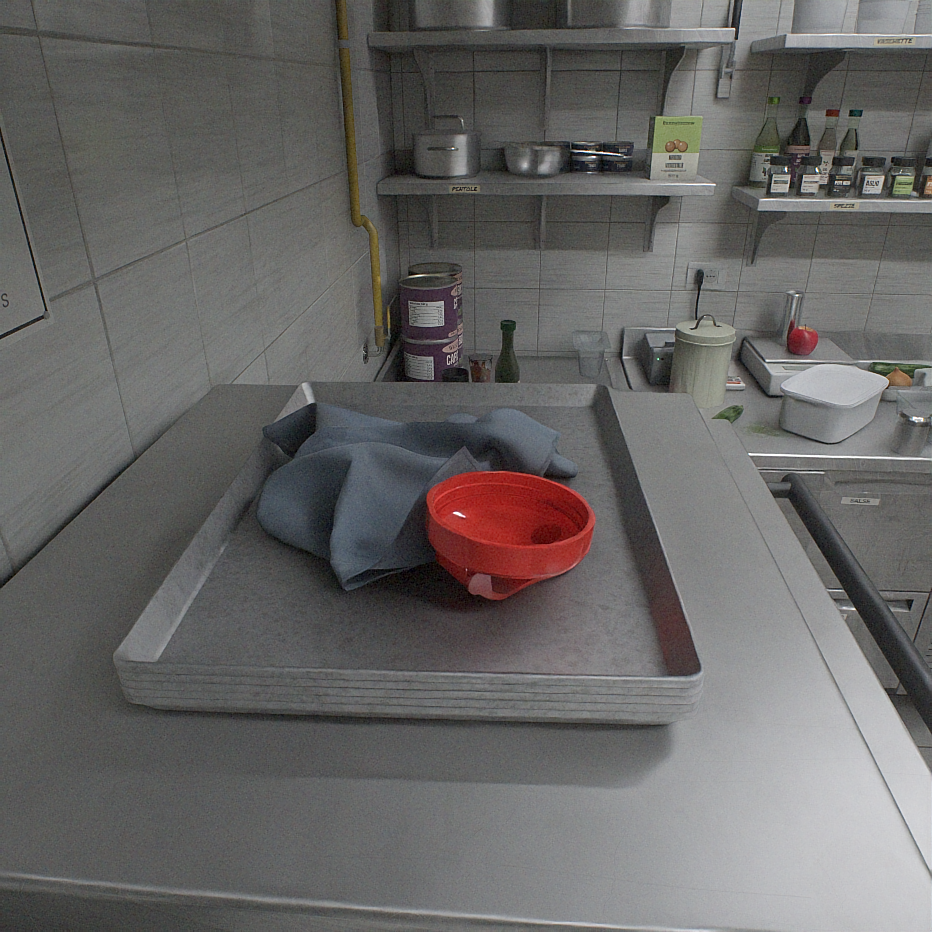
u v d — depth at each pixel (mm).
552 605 436
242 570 470
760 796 342
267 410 763
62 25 612
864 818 330
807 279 2210
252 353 1077
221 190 949
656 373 2111
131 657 381
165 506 588
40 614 467
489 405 711
